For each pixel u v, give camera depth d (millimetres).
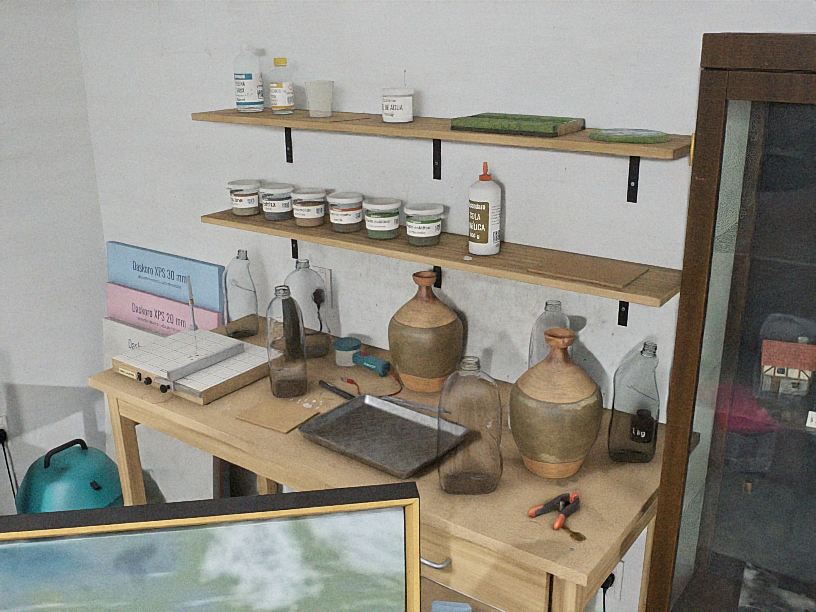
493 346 2043
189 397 1949
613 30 1644
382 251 1890
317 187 2247
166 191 2649
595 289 1593
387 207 1927
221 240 2551
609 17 1641
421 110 1975
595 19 1659
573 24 1690
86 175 2833
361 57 2037
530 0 1731
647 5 1589
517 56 1786
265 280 2480
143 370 2037
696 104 1587
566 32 1704
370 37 2004
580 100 1728
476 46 1838
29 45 2574
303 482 1735
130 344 2819
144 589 1176
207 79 2389
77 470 2457
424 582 2351
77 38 2705
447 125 1795
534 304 1938
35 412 2839
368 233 1980
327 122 1885
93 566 1151
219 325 2581
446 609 2183
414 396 1968
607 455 1685
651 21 1594
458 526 1457
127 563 1157
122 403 2089
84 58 2719
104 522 1132
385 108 1846
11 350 2722
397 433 1787
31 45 2579
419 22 1909
